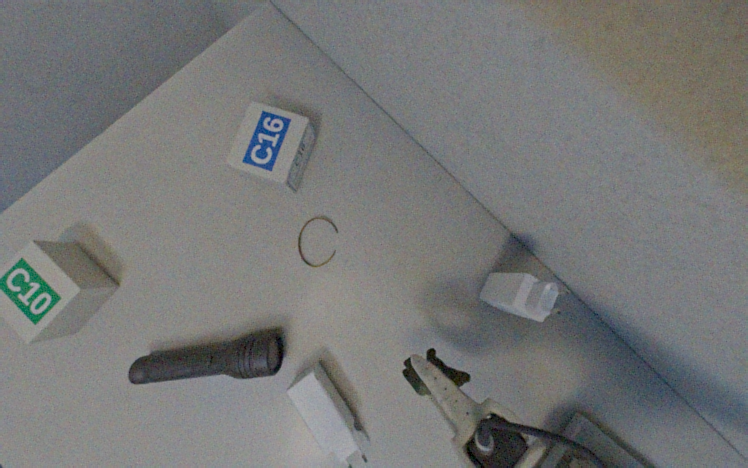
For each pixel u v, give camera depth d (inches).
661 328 9.79
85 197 13.37
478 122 9.37
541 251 12.26
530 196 10.09
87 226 13.16
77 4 19.66
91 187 13.44
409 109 12.16
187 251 12.96
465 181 12.95
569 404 11.93
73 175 13.54
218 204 13.30
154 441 11.76
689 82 4.67
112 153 13.70
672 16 4.28
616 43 5.04
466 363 12.19
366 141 13.75
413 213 13.20
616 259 9.04
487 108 8.60
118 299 12.65
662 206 6.58
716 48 4.18
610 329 12.40
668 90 4.96
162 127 13.90
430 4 7.47
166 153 13.69
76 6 19.69
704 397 10.79
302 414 10.72
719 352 8.52
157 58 25.86
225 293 12.67
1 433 11.83
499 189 11.29
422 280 12.73
